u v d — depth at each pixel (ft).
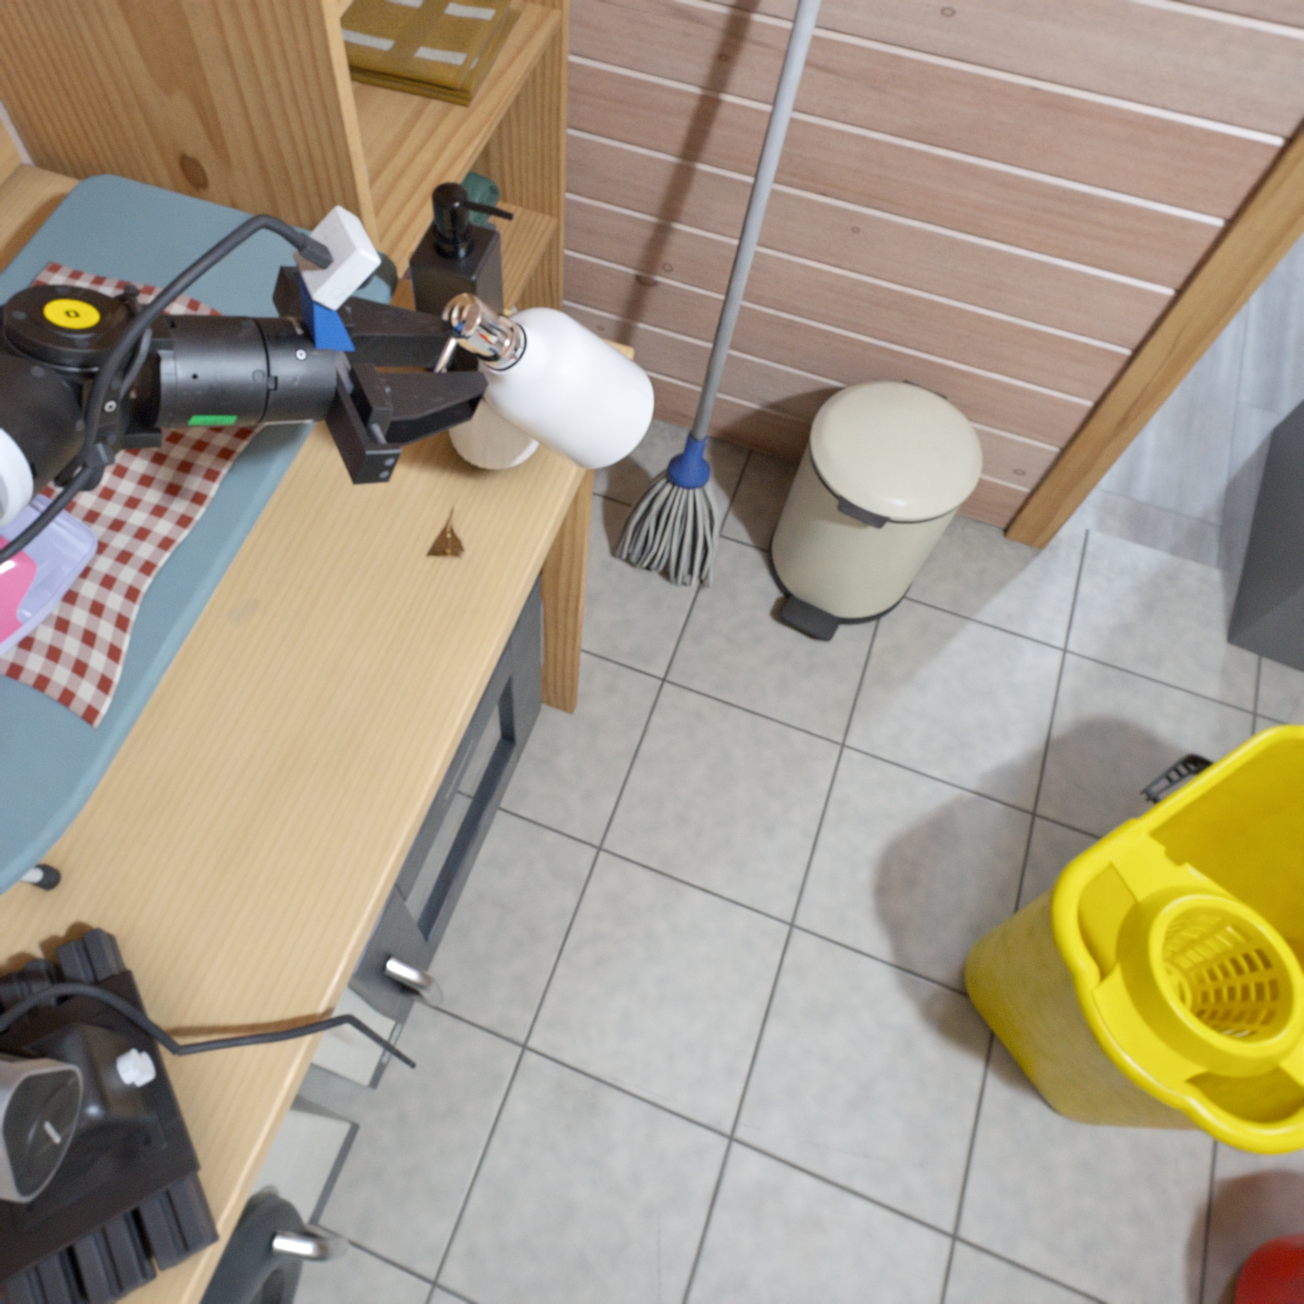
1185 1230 4.678
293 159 3.236
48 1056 1.871
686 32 4.518
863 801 5.610
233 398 1.802
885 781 5.661
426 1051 5.045
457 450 2.975
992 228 4.734
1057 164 4.374
